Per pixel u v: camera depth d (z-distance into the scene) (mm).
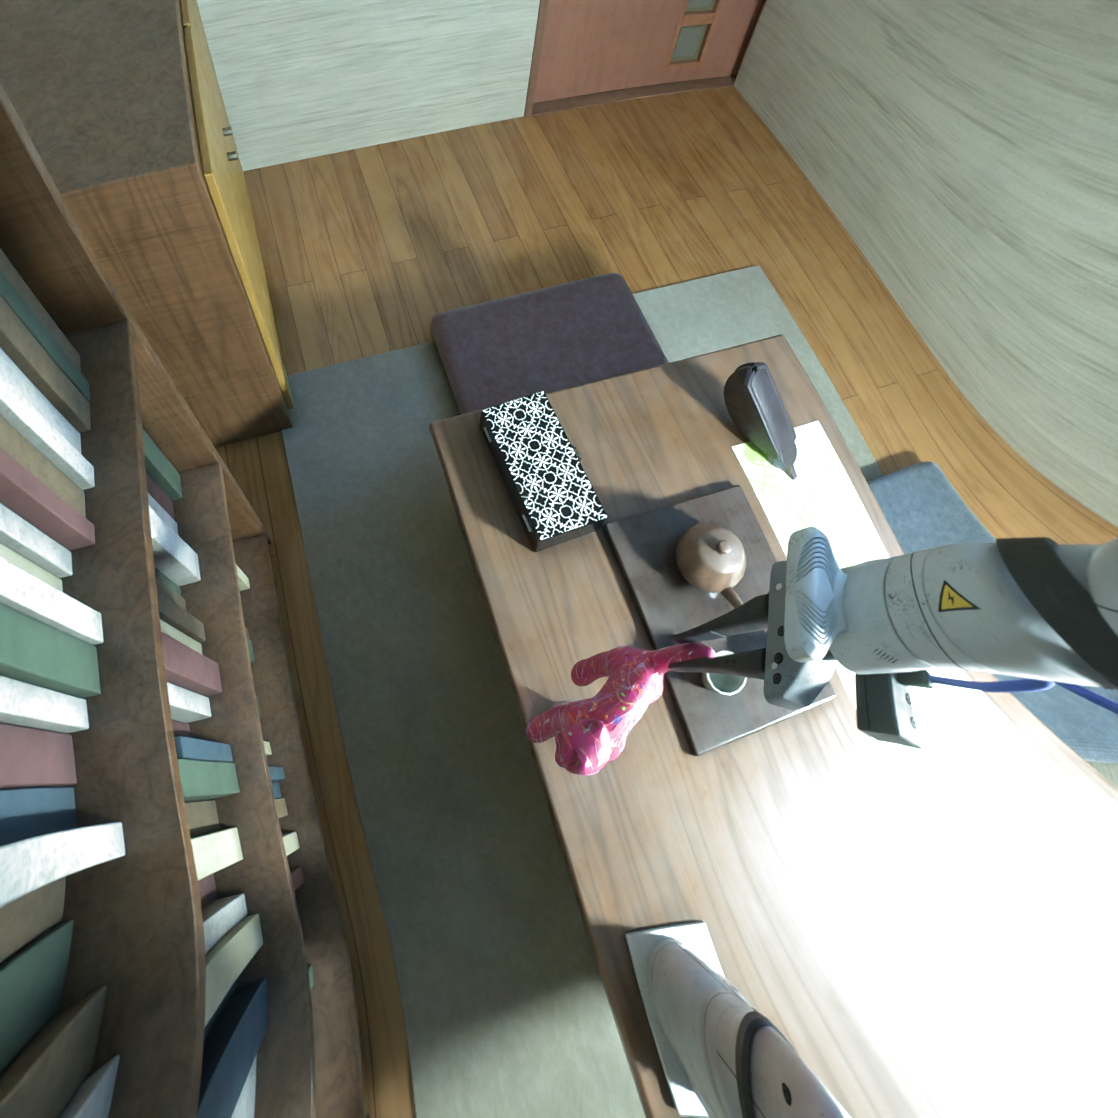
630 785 948
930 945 871
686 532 1068
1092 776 963
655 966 816
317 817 1191
